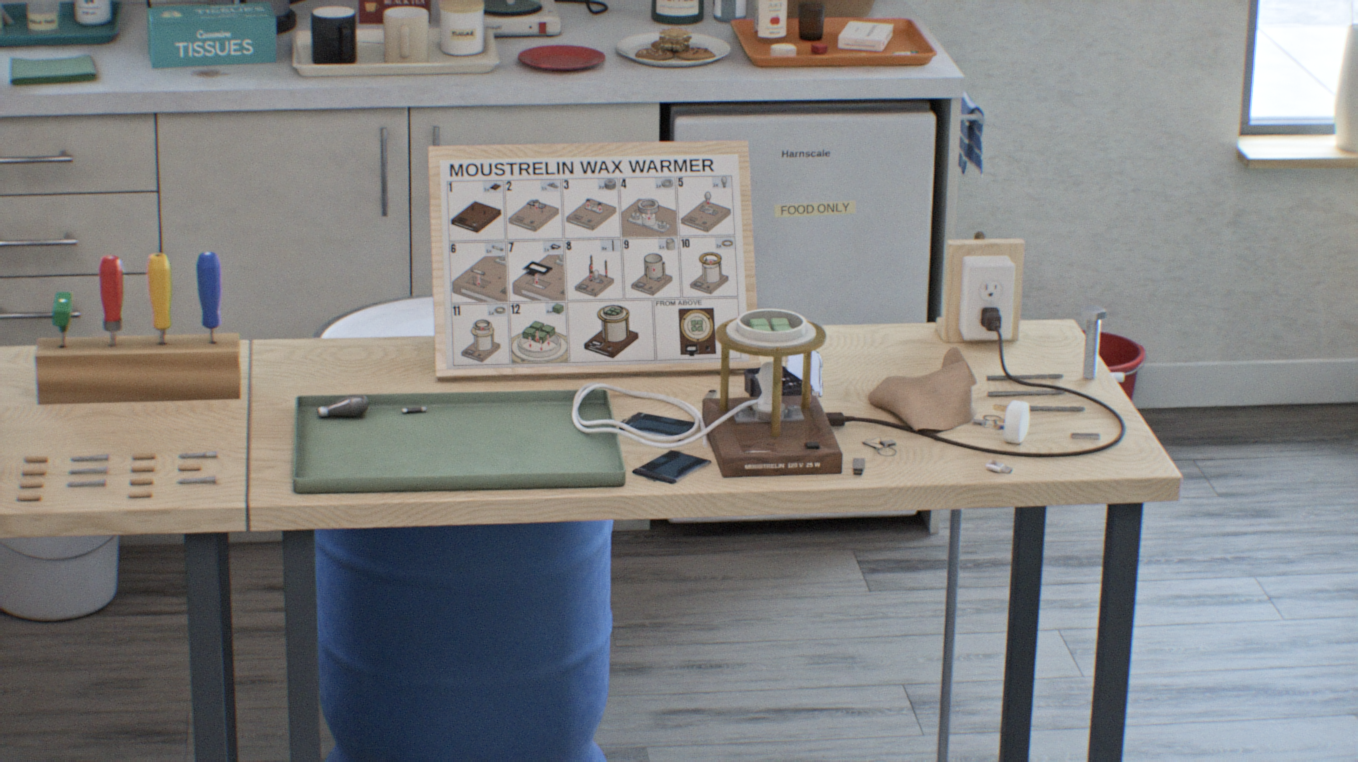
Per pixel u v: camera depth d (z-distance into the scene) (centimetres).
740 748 512.4
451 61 564.2
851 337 447.2
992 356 440.9
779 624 557.0
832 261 572.2
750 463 397.6
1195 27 630.2
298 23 589.1
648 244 434.5
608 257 433.5
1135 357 636.8
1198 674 540.3
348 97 548.6
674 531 594.6
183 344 420.1
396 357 436.5
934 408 414.2
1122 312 651.1
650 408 420.0
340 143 553.7
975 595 569.7
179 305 561.0
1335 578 578.8
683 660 542.7
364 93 548.7
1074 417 419.5
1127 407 423.3
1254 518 604.7
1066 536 595.3
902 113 564.6
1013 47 627.2
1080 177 639.1
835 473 399.6
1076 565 582.8
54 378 416.4
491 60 562.8
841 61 564.6
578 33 584.8
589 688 481.9
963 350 443.0
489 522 391.7
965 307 440.0
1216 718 524.7
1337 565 584.3
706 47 574.5
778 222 568.2
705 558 583.2
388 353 438.0
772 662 542.6
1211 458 633.2
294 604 395.9
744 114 561.9
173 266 558.2
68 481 393.1
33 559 545.4
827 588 571.6
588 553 472.3
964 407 415.7
